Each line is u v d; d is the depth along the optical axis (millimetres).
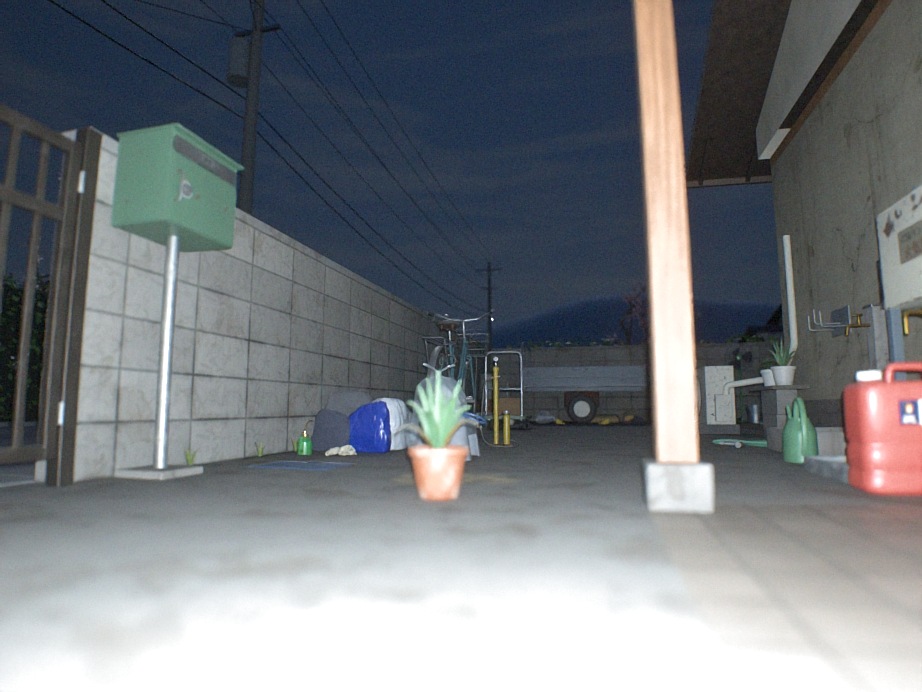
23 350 1586
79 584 772
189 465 2093
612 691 496
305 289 3373
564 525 1214
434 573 865
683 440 1386
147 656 555
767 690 488
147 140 1956
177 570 858
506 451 3189
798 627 628
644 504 1462
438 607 717
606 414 8951
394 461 2613
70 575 811
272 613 687
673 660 556
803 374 4239
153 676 513
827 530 1116
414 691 499
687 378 1400
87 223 1807
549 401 9190
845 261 3457
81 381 1838
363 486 1801
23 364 1585
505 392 9379
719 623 650
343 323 3885
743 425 6858
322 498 1562
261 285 2915
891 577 795
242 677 519
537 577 844
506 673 534
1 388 5741
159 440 1997
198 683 504
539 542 1063
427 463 1539
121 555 933
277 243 3075
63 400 1707
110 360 1959
